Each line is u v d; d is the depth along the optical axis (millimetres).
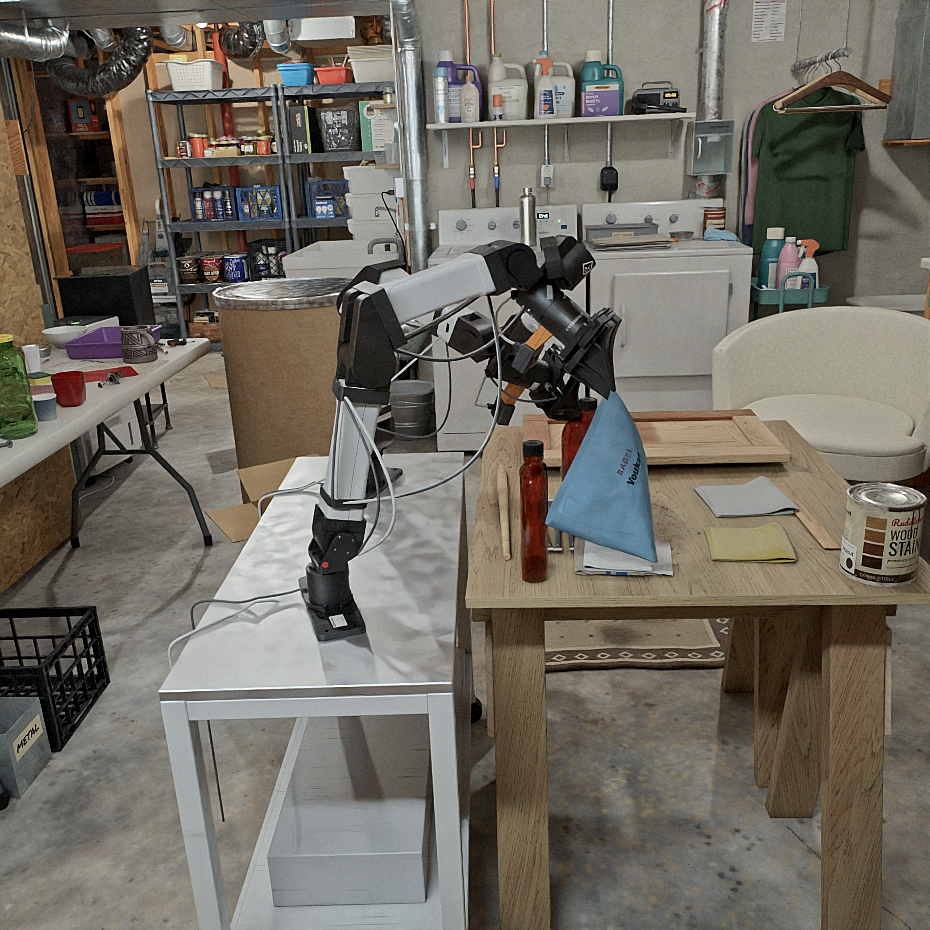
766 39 4271
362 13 5079
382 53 6028
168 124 7014
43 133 7681
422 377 4899
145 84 6927
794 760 1803
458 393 4134
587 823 1912
